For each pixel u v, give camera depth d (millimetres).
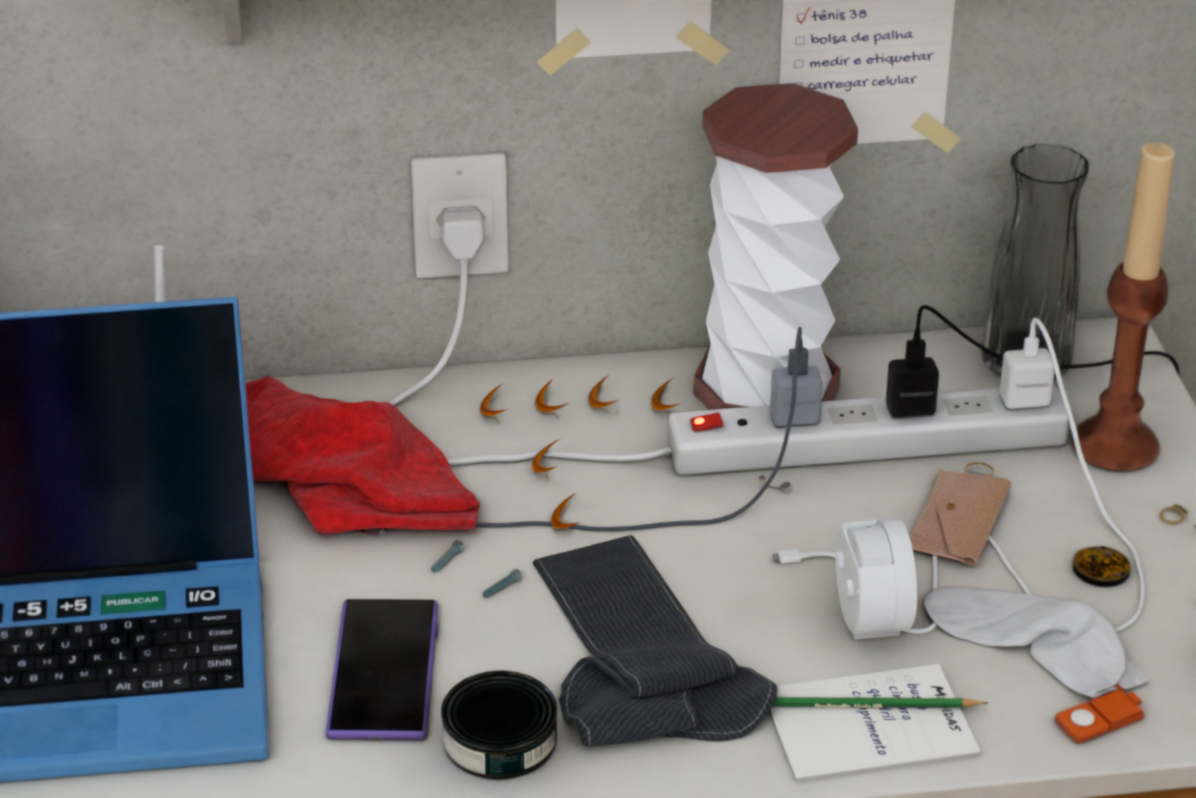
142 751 1878
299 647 1996
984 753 1896
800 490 2159
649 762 1890
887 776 1877
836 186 2136
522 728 1876
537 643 1999
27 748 1880
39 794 1863
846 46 2188
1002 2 2185
